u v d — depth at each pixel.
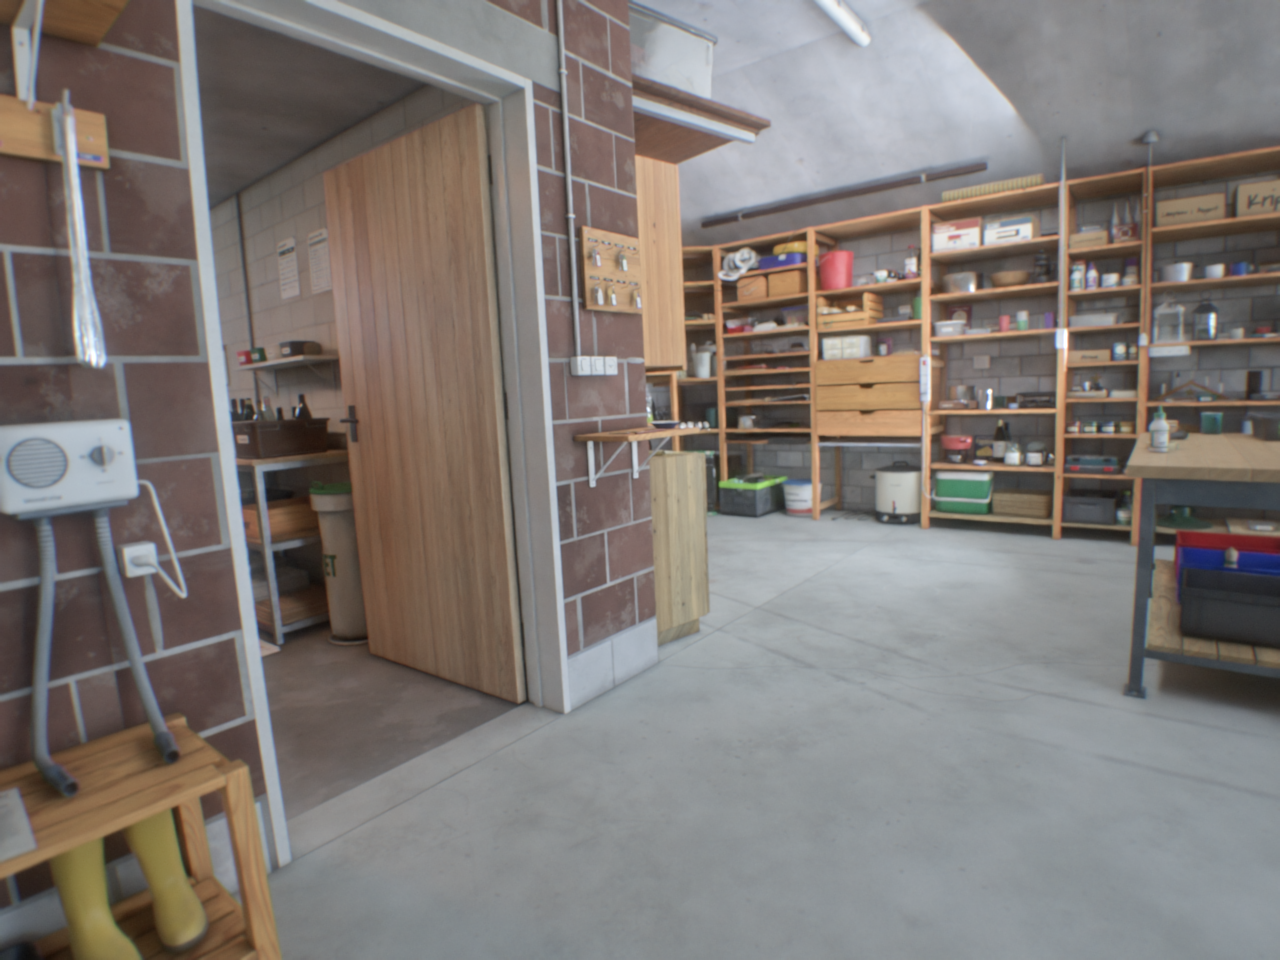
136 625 1.330
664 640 2.920
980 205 4.553
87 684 1.266
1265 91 3.398
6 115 1.109
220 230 4.082
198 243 1.384
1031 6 3.319
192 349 1.388
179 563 1.388
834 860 1.525
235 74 2.476
